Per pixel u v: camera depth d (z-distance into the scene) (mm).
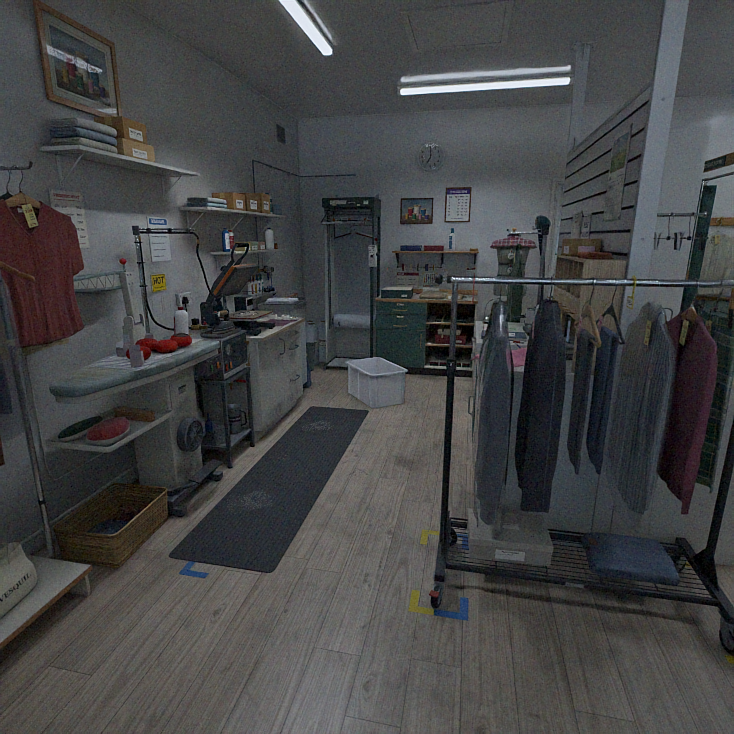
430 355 5910
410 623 1955
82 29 2487
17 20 2162
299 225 5811
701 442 1653
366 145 5466
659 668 1749
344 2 2809
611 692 1657
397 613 2007
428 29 3164
